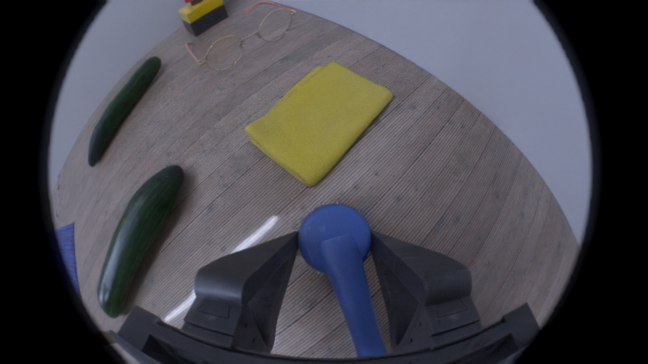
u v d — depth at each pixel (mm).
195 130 212
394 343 80
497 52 132
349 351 124
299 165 172
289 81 226
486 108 186
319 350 125
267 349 80
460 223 154
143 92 256
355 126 182
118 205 184
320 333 131
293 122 190
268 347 81
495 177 166
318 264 121
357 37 253
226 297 64
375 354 96
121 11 193
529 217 145
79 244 163
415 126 193
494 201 157
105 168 209
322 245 123
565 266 107
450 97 205
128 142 220
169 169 168
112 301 111
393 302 93
